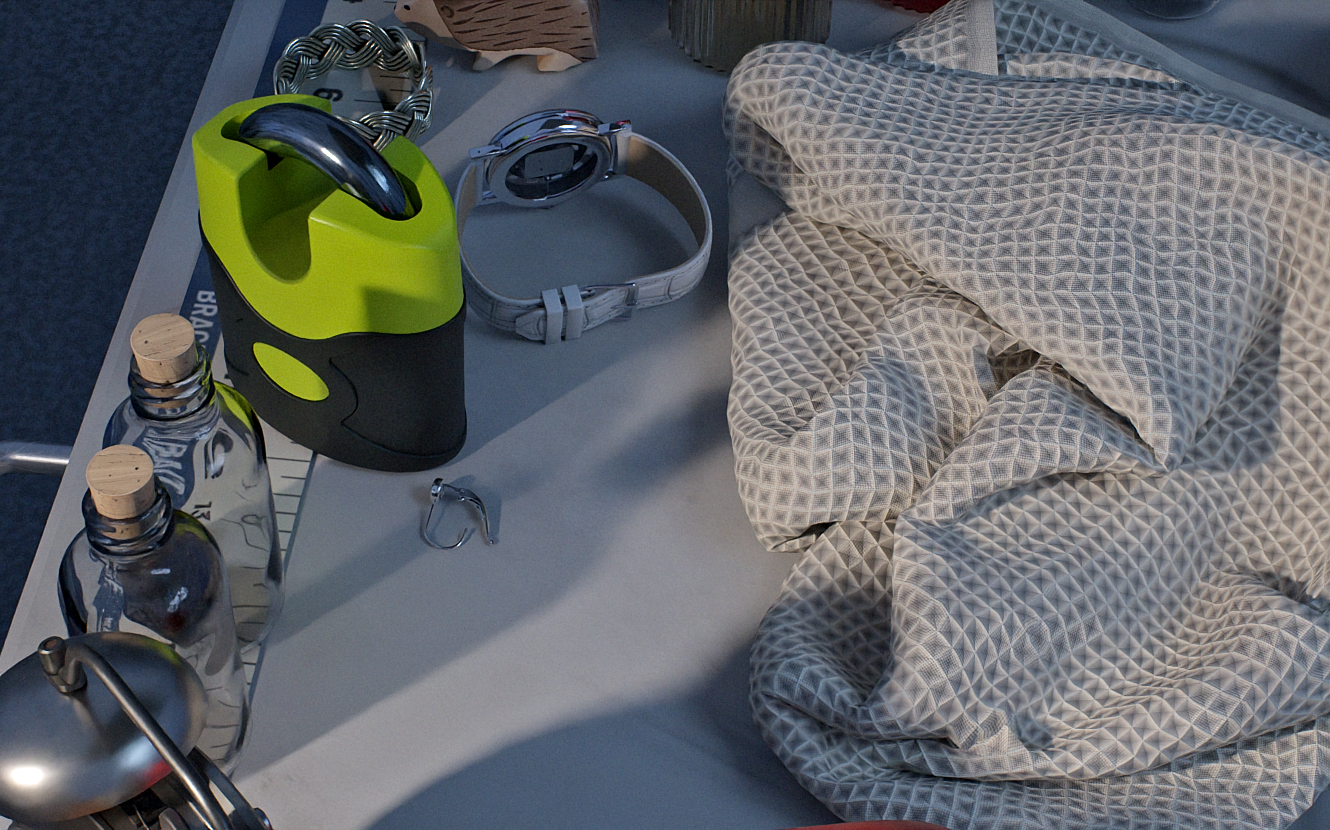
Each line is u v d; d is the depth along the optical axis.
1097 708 0.618
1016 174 0.688
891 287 0.716
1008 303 0.659
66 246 1.974
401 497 0.687
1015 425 0.638
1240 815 0.601
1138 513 0.645
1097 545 0.638
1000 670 0.610
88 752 0.471
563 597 0.664
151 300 0.738
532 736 0.633
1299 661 0.607
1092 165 0.679
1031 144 0.697
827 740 0.618
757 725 0.622
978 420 0.649
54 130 2.070
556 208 0.767
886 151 0.706
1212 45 0.828
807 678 0.613
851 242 0.732
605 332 0.731
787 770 0.627
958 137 0.710
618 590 0.666
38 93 2.103
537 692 0.642
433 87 0.806
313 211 0.630
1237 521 0.654
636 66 0.814
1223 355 0.659
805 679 0.613
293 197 0.663
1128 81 0.742
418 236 0.633
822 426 0.652
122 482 0.552
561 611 0.660
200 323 0.729
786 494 0.653
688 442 0.702
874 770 0.617
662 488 0.690
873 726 0.604
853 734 0.610
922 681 0.602
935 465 0.653
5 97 2.099
